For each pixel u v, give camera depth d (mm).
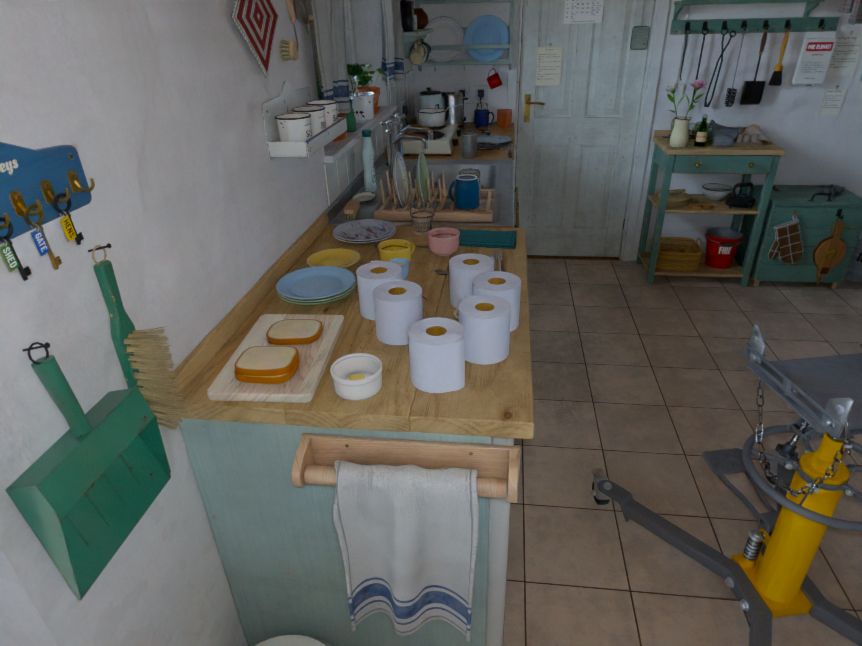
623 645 1489
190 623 1117
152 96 938
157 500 996
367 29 2588
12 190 660
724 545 1757
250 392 994
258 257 1367
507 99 3347
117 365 879
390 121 2178
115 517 831
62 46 745
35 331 721
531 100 3377
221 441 1054
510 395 998
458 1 3069
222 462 1080
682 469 2050
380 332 1161
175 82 1001
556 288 3404
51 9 725
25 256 701
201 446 1066
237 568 1234
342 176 2001
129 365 877
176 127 1010
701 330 2922
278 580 1236
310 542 1162
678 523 1837
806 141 3270
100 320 837
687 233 3614
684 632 1516
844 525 1186
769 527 1495
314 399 1002
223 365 1107
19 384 701
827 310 3076
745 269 3310
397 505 946
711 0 2885
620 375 2584
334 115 1613
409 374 1064
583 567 1701
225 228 1201
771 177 3048
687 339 2847
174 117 1002
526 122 3441
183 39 1021
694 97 3233
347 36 2568
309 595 1249
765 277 3306
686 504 1906
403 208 1895
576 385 2524
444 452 984
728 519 1846
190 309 1079
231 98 1206
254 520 1150
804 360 1306
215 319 1174
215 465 1087
